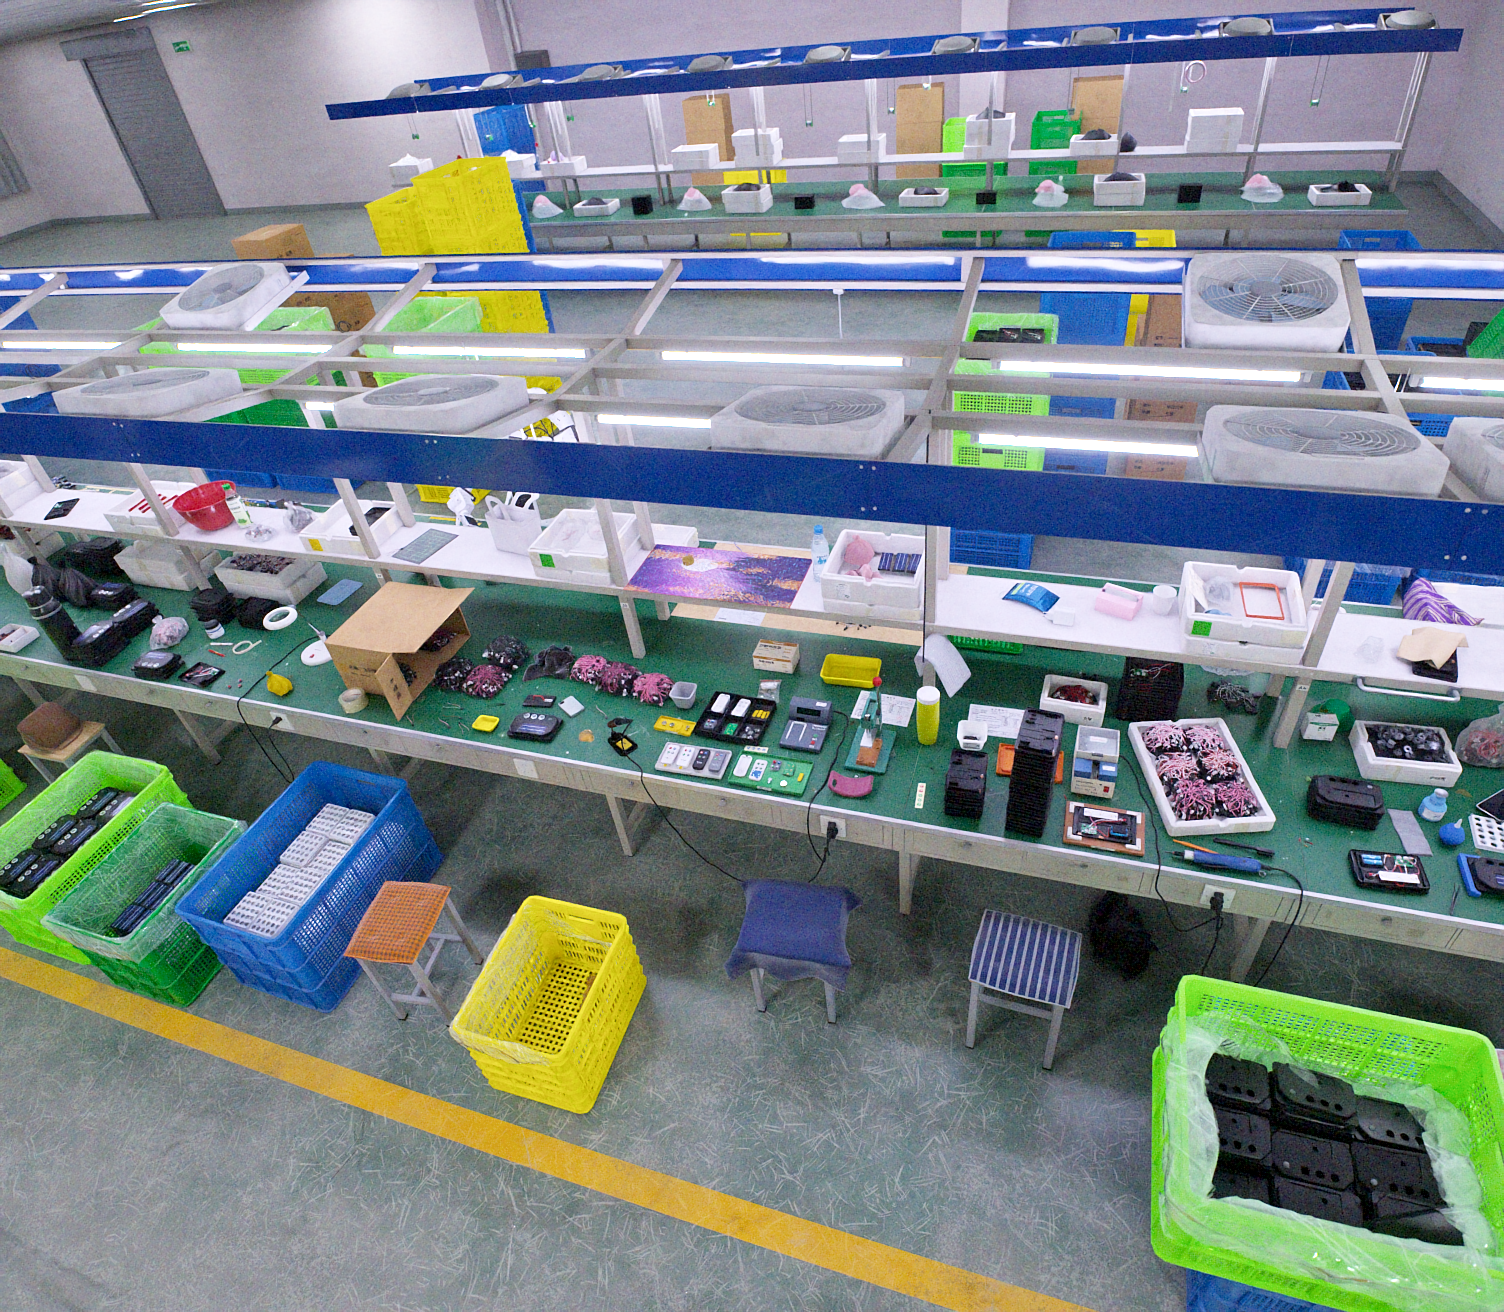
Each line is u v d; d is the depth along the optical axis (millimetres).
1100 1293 2461
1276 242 9277
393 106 9416
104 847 3700
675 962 3412
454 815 4110
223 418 6655
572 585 3504
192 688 3808
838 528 5702
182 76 14768
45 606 3900
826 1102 2949
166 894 3594
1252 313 2718
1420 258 2764
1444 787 2766
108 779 4102
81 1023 3436
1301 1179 2069
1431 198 10032
